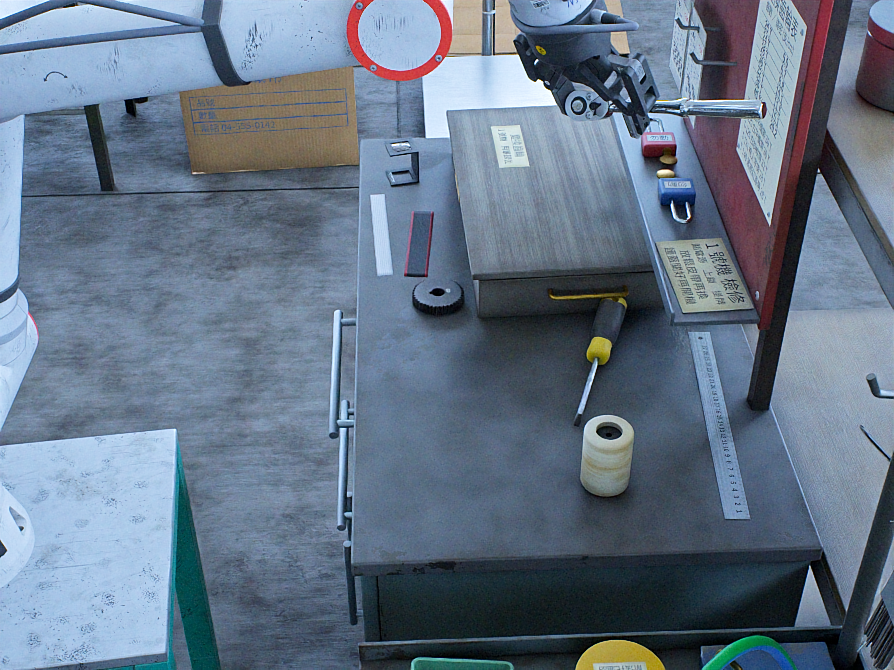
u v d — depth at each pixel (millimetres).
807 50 1122
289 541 2382
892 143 1187
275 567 2332
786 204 1211
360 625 2227
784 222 1224
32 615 1314
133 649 1278
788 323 1548
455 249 1638
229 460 2554
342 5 949
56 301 2977
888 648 842
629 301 1525
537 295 1509
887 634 843
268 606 2262
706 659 1101
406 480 1311
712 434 1359
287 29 956
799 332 1534
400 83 3818
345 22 951
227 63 969
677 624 1315
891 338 1523
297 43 961
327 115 3347
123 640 1287
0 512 1333
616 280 1504
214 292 3000
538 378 1436
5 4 1075
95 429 2630
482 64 3714
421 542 1244
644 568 1259
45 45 956
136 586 1342
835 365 1485
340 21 951
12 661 1269
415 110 3687
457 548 1237
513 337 1494
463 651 1131
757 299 1301
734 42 1366
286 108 3322
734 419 1379
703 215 1449
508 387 1424
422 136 3568
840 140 1192
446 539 1246
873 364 1486
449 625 1302
